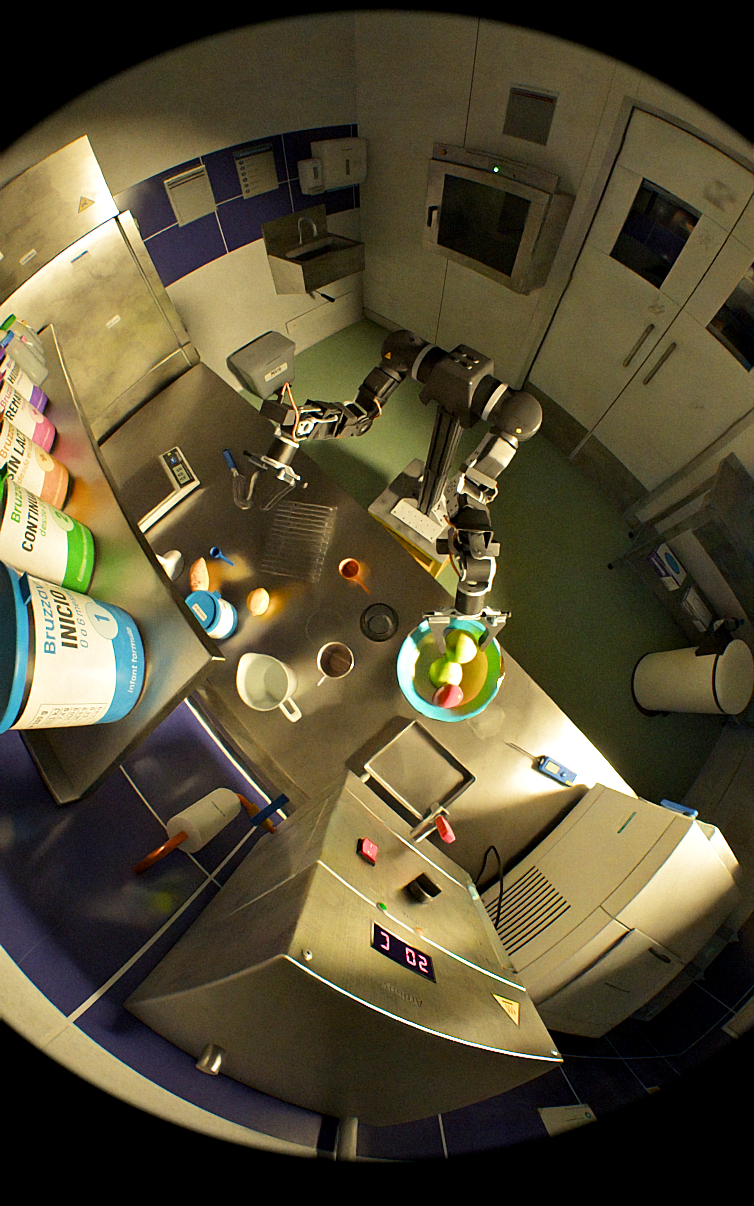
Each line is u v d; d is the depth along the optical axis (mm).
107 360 791
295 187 1030
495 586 1813
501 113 418
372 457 1989
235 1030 87
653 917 321
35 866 138
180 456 953
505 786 765
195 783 508
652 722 1620
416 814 741
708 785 1379
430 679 774
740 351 1363
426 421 2058
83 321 607
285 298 1748
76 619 210
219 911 240
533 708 812
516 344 1624
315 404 714
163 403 1044
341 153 856
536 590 1809
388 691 824
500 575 1827
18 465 245
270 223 1173
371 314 2255
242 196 926
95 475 352
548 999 279
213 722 705
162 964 149
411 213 1242
